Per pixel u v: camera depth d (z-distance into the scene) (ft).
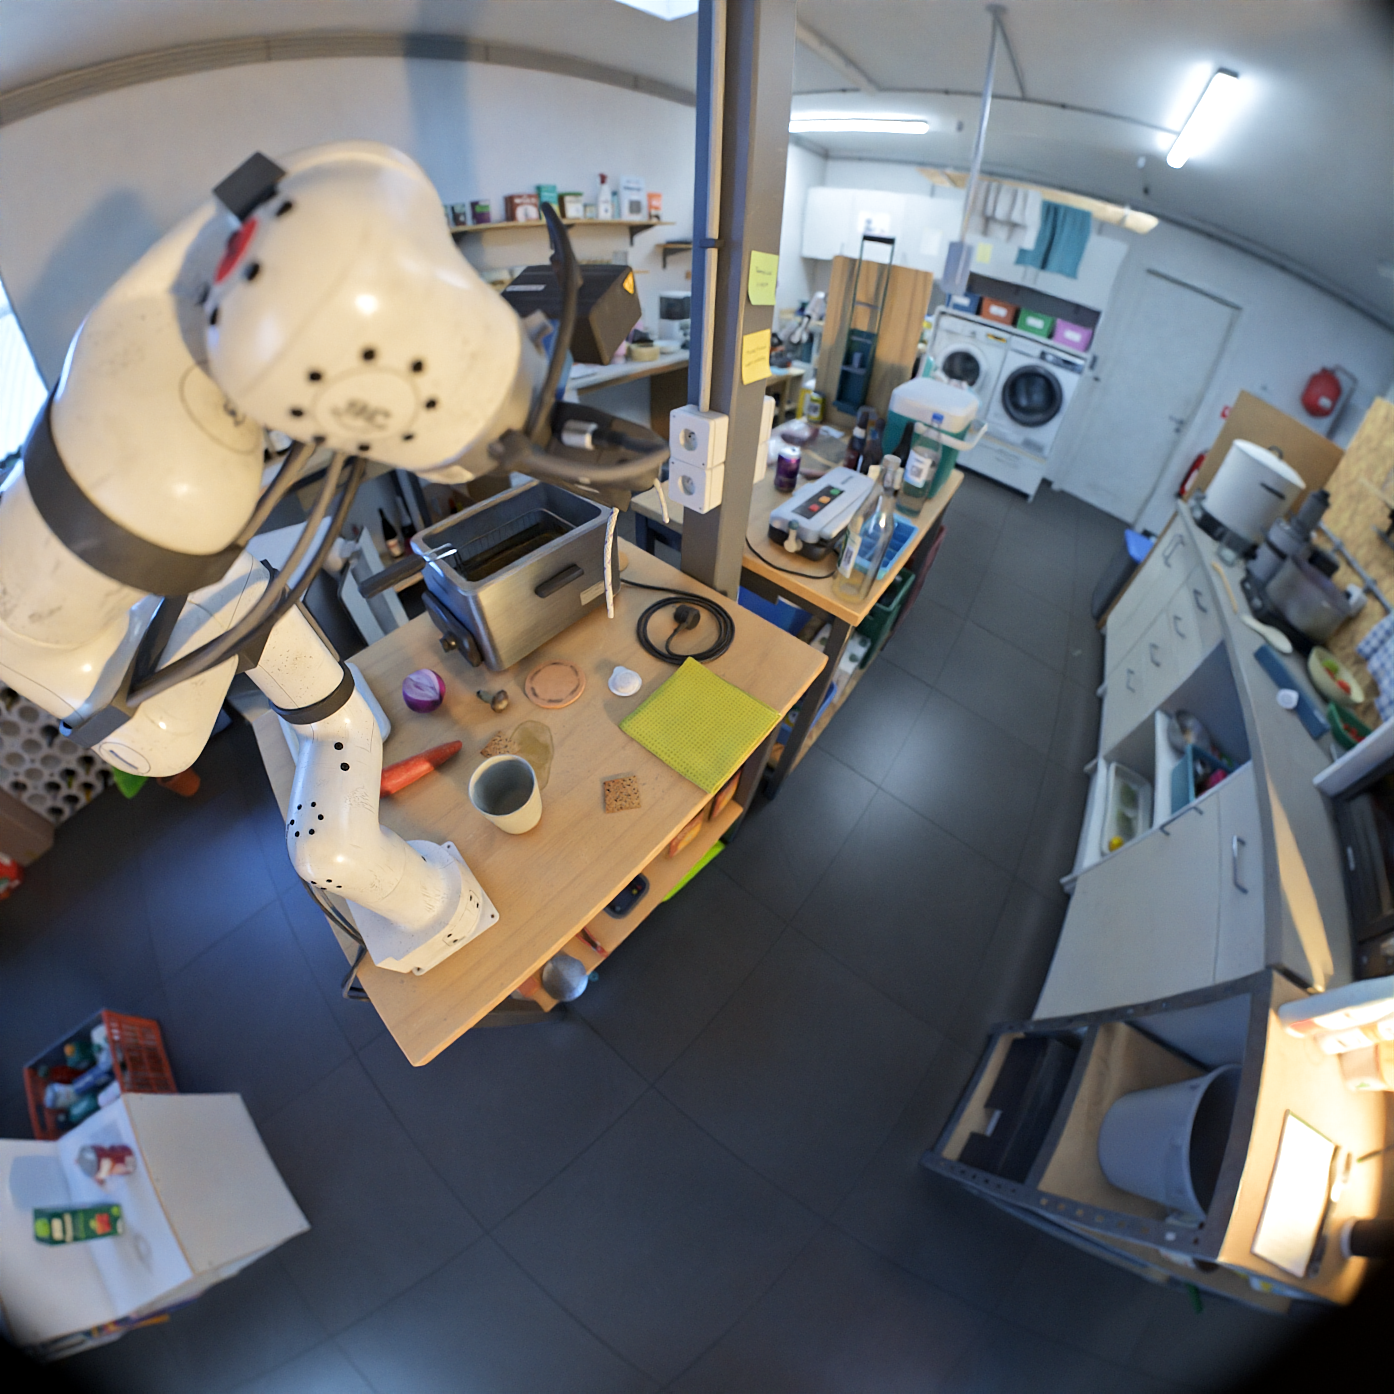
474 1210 1.994
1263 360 5.247
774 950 3.772
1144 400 8.295
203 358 0.343
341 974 3.348
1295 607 2.434
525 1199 2.122
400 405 0.379
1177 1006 1.355
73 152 1.501
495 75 4.301
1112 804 4.096
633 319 0.697
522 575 2.215
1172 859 2.374
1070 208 5.434
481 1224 1.911
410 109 3.952
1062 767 4.954
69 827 3.673
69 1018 2.028
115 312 0.268
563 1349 1.144
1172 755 3.345
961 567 8.143
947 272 4.557
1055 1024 2.333
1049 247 6.233
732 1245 1.866
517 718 2.291
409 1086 2.709
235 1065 2.435
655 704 2.335
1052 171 6.420
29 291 1.928
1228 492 3.701
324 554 0.545
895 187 9.564
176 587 0.381
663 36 4.119
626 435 0.611
